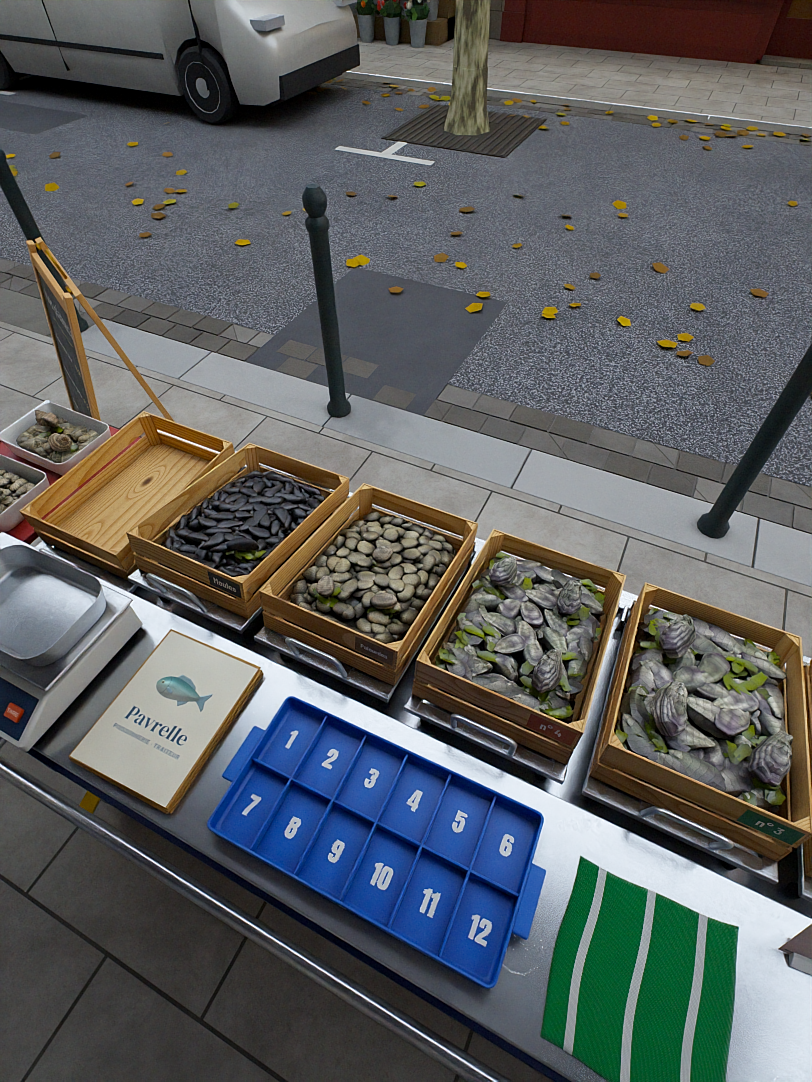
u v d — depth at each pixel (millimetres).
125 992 1423
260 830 837
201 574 1064
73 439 1492
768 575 2225
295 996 1416
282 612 1017
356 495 1251
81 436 1484
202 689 981
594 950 764
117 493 1386
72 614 991
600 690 1096
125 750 916
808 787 806
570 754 888
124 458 1429
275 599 1002
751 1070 689
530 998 733
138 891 1561
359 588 1072
